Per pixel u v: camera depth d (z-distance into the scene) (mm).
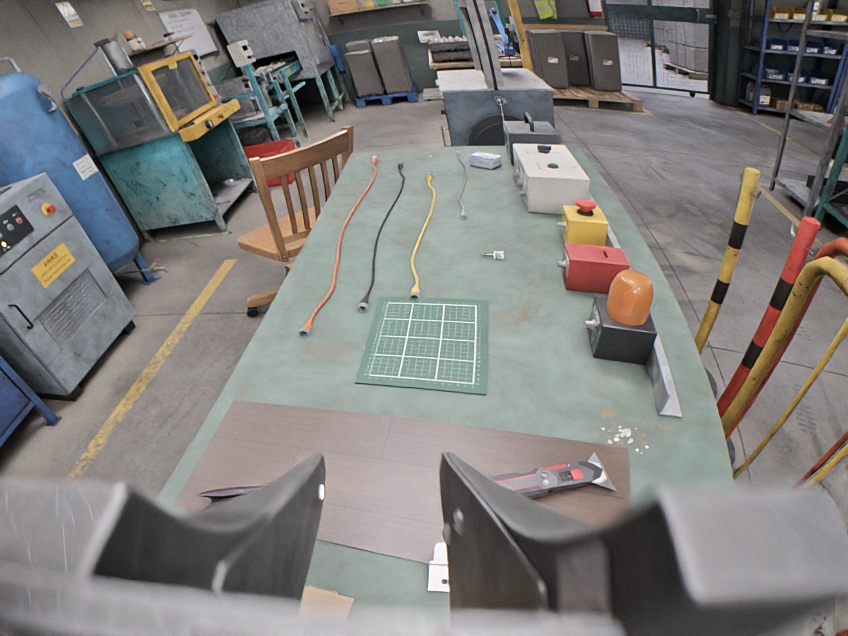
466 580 83
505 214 692
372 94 3878
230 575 67
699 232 1128
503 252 617
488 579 66
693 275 1074
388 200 894
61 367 2166
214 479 612
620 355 411
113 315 2358
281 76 3212
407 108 3563
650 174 1488
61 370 2169
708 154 1271
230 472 608
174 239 3185
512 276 592
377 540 459
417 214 811
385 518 470
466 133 1683
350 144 1282
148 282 2867
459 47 1675
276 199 3015
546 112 1302
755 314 815
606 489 354
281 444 601
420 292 665
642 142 1677
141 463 1866
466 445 474
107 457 1972
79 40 2412
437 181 869
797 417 592
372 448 533
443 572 398
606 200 581
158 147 2532
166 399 2053
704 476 288
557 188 580
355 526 482
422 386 552
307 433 593
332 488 525
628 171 1598
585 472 365
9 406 2063
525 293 560
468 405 505
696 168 1291
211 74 3627
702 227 1125
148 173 2756
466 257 667
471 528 81
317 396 627
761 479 635
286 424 618
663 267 1186
